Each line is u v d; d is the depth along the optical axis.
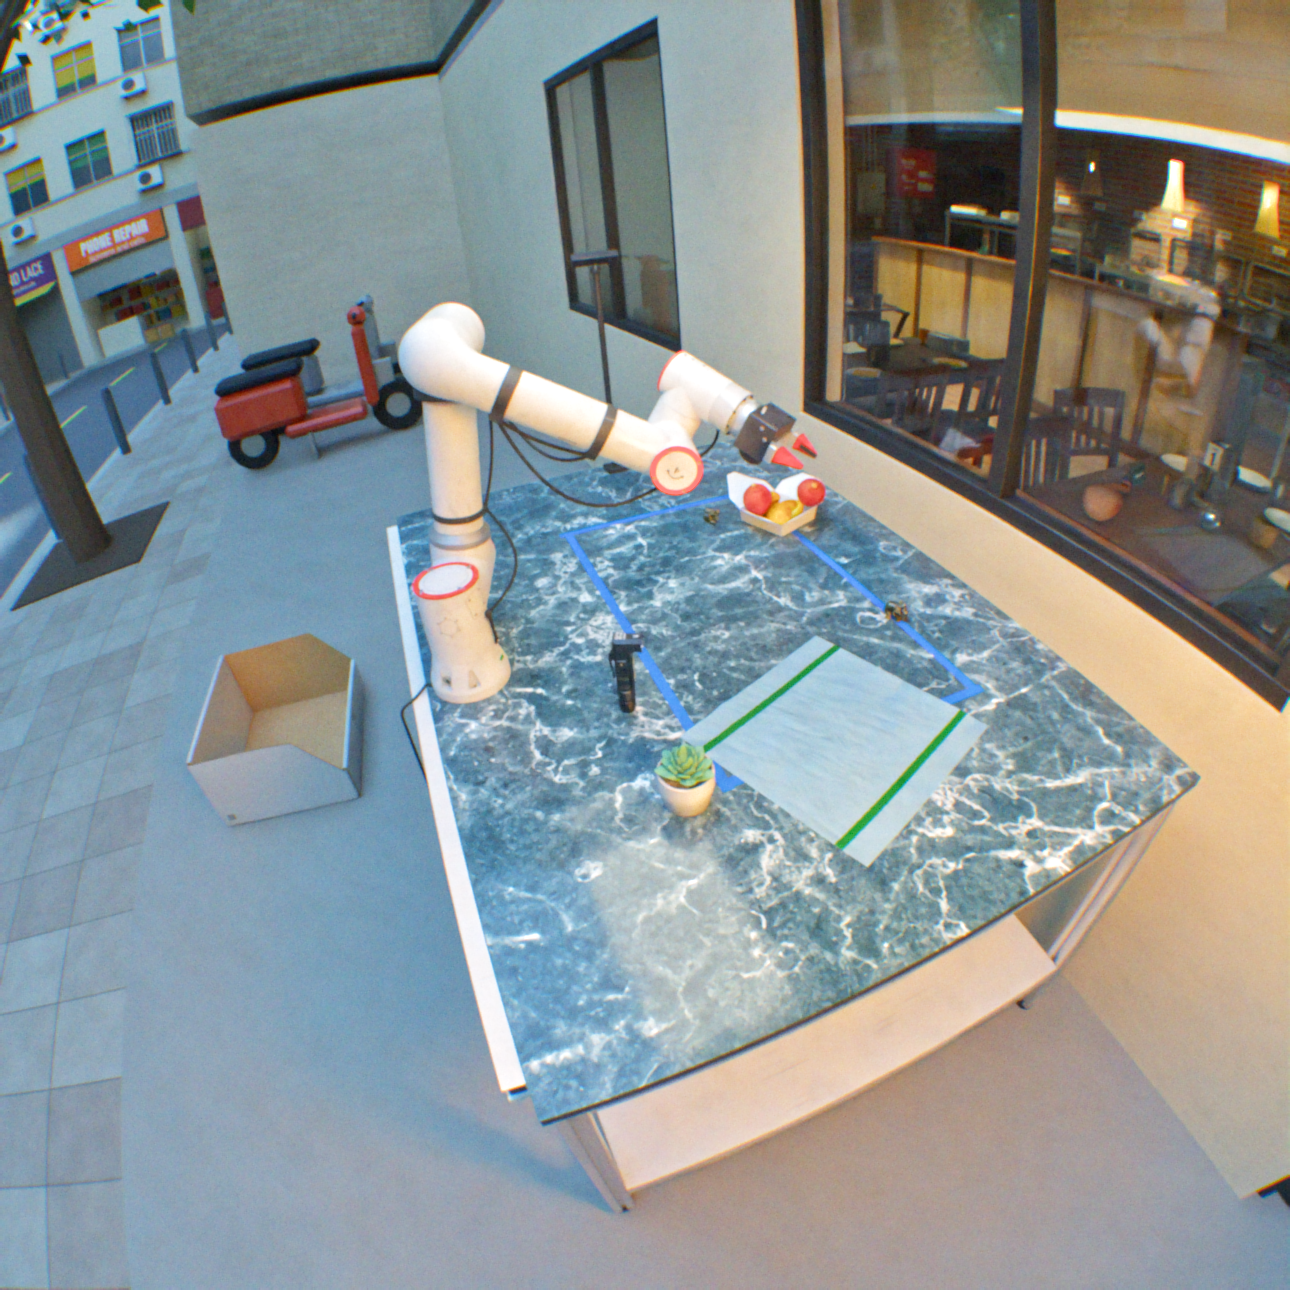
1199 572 1.503
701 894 0.881
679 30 1.706
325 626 3.035
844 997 0.742
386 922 1.801
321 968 1.685
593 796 1.033
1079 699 1.083
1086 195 5.444
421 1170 1.259
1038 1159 1.118
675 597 1.438
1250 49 0.530
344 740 2.205
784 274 1.774
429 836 2.041
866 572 1.457
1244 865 0.921
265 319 5.795
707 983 0.779
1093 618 1.182
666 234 2.658
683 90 1.842
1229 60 0.575
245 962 1.696
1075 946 1.213
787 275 1.763
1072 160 5.379
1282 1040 0.825
